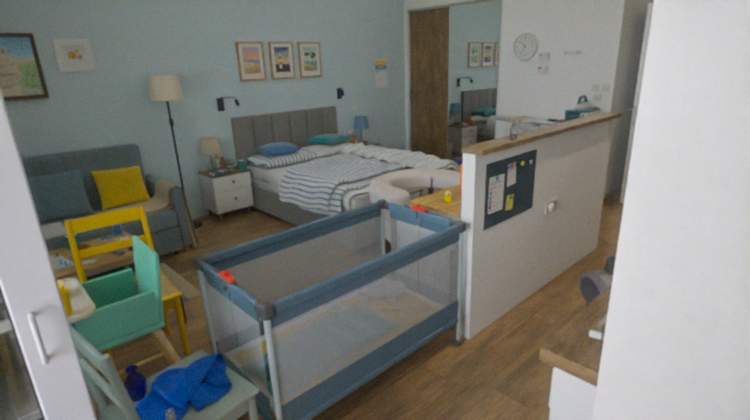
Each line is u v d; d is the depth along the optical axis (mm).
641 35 4884
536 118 5158
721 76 272
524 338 2638
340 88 5919
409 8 6354
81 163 3942
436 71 6322
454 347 2579
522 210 2757
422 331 2333
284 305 1661
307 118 5625
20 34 3614
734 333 299
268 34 5093
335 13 5649
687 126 291
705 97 280
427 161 4618
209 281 2000
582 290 2816
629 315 348
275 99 5324
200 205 4963
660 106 299
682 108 290
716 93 275
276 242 2314
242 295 1719
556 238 3211
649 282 331
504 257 2736
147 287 1934
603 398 381
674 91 291
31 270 926
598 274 2684
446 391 2240
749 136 269
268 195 4752
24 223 901
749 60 261
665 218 313
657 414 351
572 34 4822
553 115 5191
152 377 1733
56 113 3902
